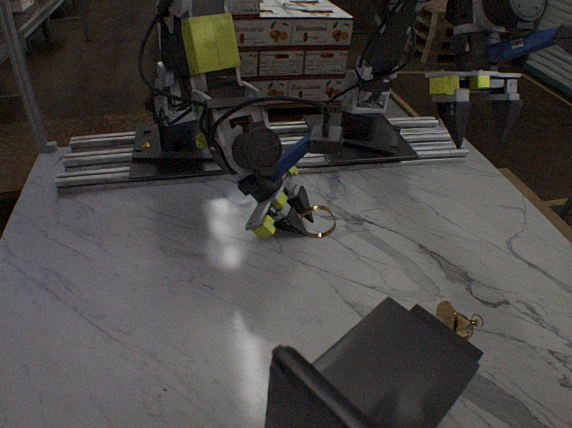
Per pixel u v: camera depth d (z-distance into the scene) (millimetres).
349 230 704
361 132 854
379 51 718
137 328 527
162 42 644
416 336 295
